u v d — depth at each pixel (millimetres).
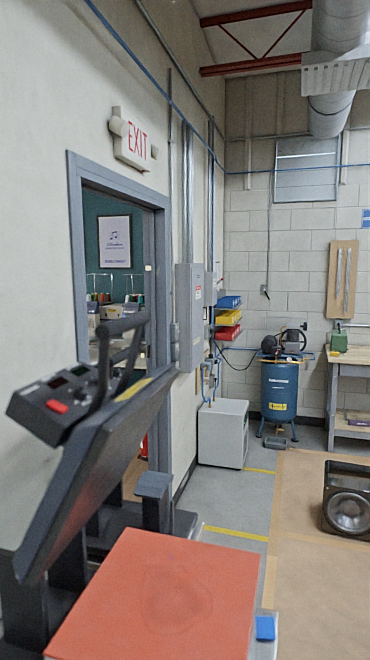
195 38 2787
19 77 1115
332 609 1971
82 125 1438
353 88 2321
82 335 1482
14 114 1103
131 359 873
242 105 3824
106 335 702
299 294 3970
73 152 1370
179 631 798
